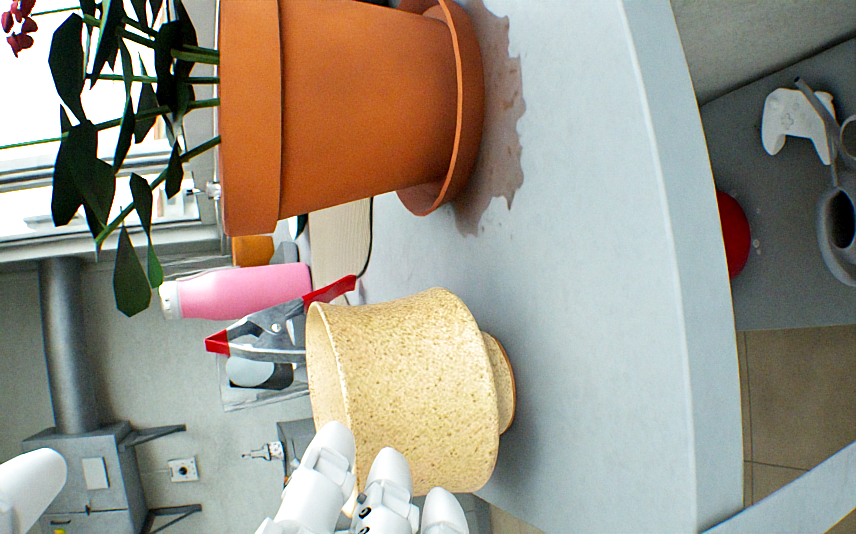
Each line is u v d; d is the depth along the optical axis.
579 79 0.212
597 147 0.207
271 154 0.247
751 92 0.890
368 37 0.267
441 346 0.256
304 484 0.129
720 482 0.177
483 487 0.333
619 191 0.199
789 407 1.015
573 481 0.241
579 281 0.227
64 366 1.966
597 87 0.202
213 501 2.418
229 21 0.230
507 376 0.282
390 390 0.241
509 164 0.270
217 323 2.527
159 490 2.331
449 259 0.348
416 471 0.248
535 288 0.260
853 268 0.739
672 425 0.181
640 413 0.197
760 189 0.906
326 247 0.683
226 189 0.251
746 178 0.933
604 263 0.211
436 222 0.362
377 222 0.484
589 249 0.219
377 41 0.269
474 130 0.287
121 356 2.345
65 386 1.957
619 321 0.206
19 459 0.094
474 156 0.298
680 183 0.182
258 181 0.253
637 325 0.196
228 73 0.228
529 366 0.271
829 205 0.701
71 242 1.799
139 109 0.309
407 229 0.414
